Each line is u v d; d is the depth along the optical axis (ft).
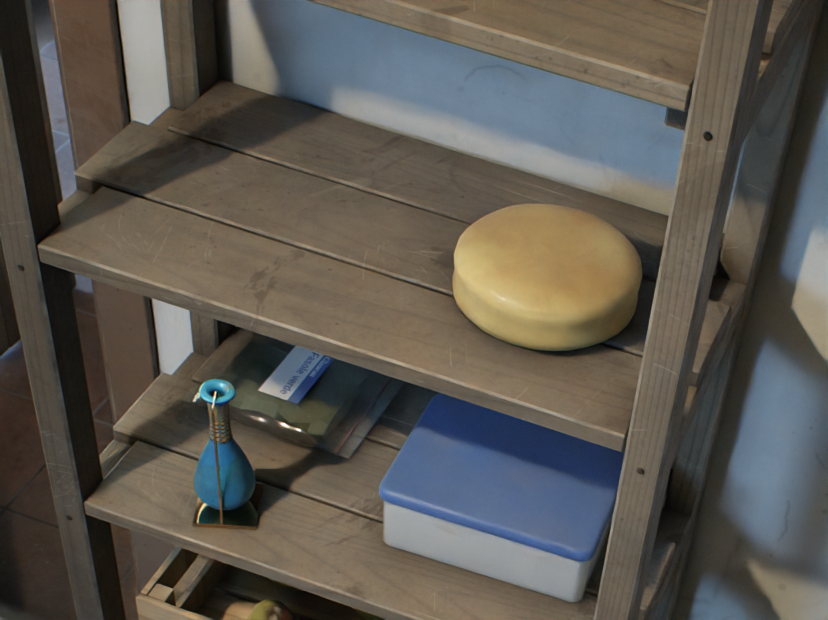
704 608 6.065
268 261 4.391
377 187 4.717
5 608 9.227
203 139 4.778
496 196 4.769
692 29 3.498
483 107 4.802
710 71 3.265
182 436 5.341
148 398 5.449
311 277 4.367
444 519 4.907
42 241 4.316
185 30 4.768
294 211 4.573
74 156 5.499
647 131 4.672
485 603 5.000
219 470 4.932
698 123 3.360
